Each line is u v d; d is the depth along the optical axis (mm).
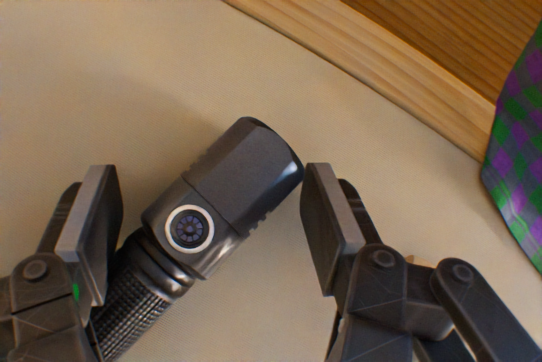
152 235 97
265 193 102
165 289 98
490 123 149
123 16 131
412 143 139
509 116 142
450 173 140
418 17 190
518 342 63
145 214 100
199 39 133
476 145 146
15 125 120
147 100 128
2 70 122
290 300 125
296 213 130
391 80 144
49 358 51
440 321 79
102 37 129
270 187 102
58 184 120
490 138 143
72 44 127
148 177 124
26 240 116
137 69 129
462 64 203
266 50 136
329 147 135
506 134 141
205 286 122
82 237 80
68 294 66
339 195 99
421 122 143
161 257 97
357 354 56
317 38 142
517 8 148
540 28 102
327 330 126
